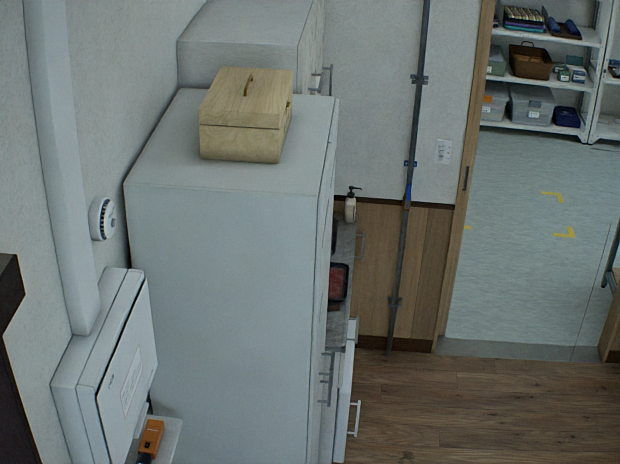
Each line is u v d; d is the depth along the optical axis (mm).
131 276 1786
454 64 3223
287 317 2020
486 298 4527
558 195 5565
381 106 3367
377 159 3514
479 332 4269
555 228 5190
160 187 1835
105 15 1630
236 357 2117
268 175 1894
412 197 3607
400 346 4109
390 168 3534
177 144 2017
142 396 1838
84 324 1584
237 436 2304
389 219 3685
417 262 3807
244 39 2299
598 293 4590
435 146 3449
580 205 5462
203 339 2092
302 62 2294
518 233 5120
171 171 1897
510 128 6474
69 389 1478
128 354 1698
